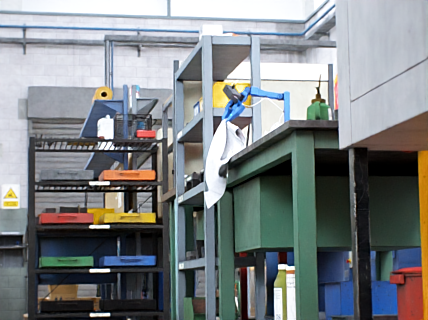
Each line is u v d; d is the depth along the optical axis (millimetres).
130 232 8029
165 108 8027
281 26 14871
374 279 9264
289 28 14890
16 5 14228
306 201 3399
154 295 8038
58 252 8032
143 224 7572
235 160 4220
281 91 5878
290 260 5131
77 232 7956
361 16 2711
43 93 13940
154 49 14505
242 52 5077
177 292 5602
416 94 2337
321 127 3396
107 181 7599
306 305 3361
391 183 4291
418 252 8727
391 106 2492
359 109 2723
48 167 14038
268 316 4546
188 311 5354
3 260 13813
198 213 6117
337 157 4177
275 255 5188
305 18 14952
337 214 4235
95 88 14073
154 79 14458
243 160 4224
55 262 7423
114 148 8027
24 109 14087
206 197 4382
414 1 2352
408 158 4248
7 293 13783
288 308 3947
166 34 14559
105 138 8258
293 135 3446
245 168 4208
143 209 14185
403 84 2416
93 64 14328
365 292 2800
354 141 2762
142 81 14424
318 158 4199
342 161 4312
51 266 7417
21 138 14041
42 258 7410
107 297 9959
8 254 13833
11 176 13961
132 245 9456
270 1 15023
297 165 3408
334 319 4109
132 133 8185
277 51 14822
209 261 4768
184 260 5594
